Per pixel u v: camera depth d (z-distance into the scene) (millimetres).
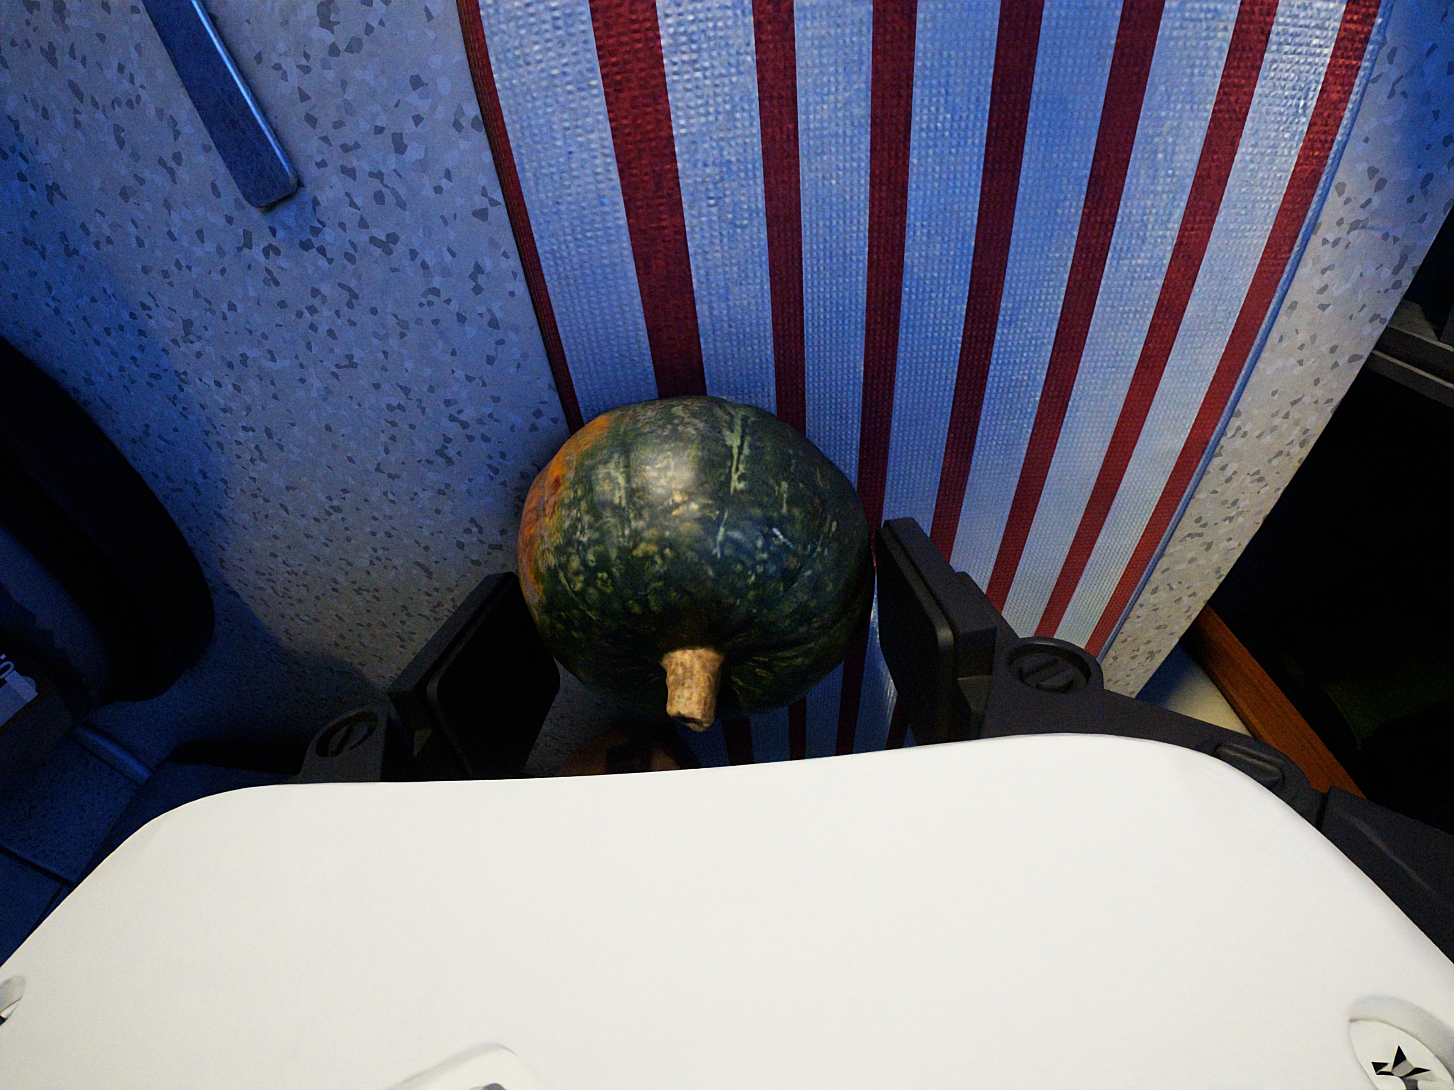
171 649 150
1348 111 68
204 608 162
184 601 150
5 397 100
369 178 86
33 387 106
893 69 73
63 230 89
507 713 93
